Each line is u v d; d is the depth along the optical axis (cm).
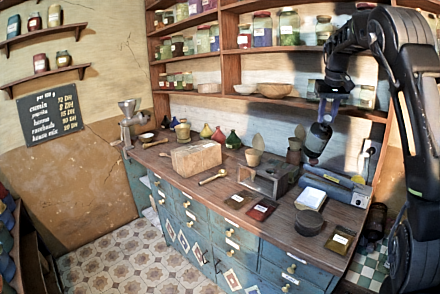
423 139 16.5
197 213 101.9
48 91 111.5
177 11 123.1
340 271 48.6
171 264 144.9
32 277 77.6
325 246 56.7
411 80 17.1
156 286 125.6
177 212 120.2
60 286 110.1
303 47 76.4
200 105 159.5
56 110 119.5
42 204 123.3
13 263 54.5
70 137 133.3
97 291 114.7
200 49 122.1
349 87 49.1
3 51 75.0
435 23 41.7
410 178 19.6
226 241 91.2
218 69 134.6
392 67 20.6
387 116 65.7
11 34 69.9
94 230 162.1
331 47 48.3
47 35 98.6
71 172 138.9
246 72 120.0
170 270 139.5
